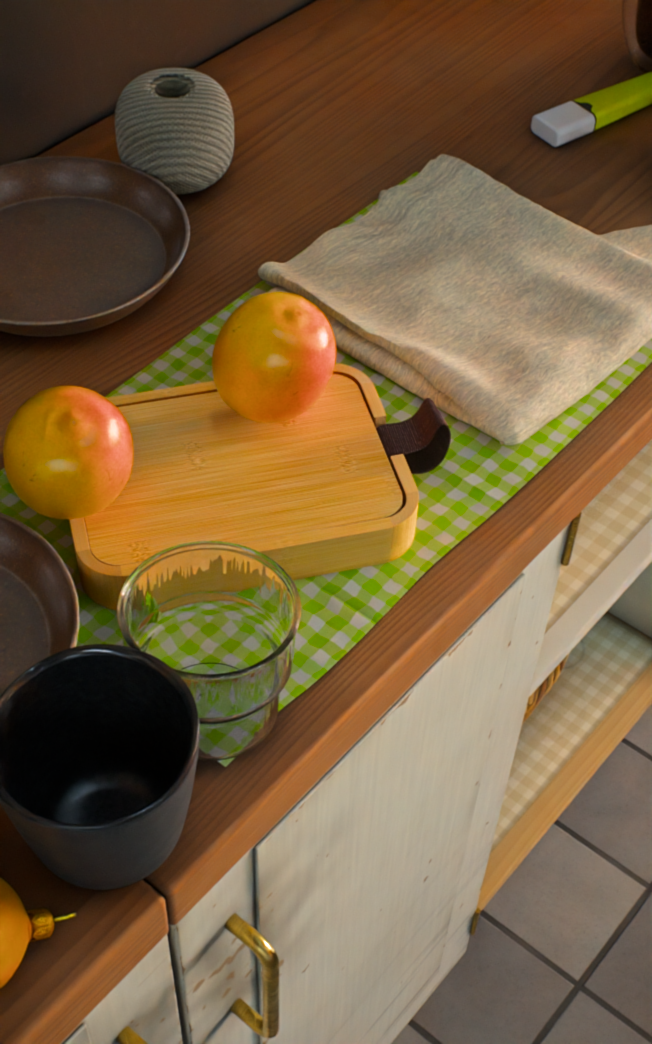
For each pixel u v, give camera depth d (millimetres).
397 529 698
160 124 883
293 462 724
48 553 681
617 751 1695
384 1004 1184
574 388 790
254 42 1077
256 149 976
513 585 843
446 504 745
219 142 903
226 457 726
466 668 852
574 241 889
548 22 1108
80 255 880
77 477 642
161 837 552
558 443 779
